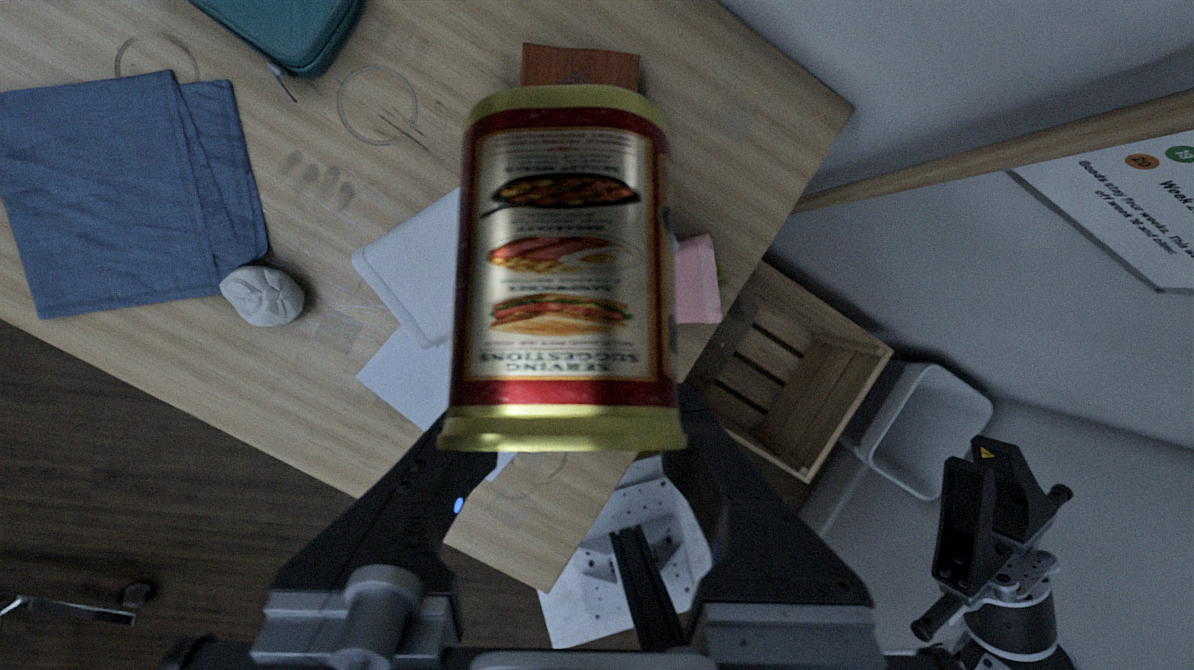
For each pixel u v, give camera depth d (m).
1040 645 0.359
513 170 0.114
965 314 0.855
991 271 0.675
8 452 1.239
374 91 0.468
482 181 0.117
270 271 0.445
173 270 0.460
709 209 0.518
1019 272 0.638
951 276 0.755
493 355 0.107
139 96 0.441
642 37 0.491
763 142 0.516
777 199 0.525
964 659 0.414
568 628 0.958
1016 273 0.644
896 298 0.974
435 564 0.126
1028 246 0.576
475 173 0.119
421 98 0.473
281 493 1.328
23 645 1.294
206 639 0.119
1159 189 0.393
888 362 1.240
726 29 0.499
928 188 0.584
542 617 1.455
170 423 1.276
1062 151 0.363
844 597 0.124
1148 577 0.793
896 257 0.804
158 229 0.455
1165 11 0.292
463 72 0.475
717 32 0.499
